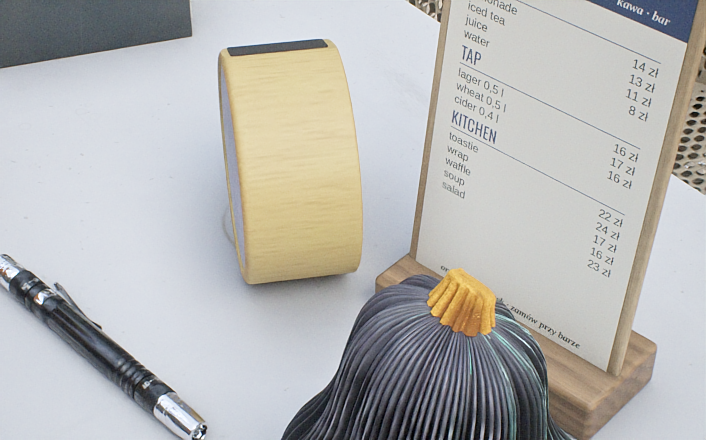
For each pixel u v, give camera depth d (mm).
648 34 520
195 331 651
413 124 775
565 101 558
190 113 782
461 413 454
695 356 640
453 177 616
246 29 848
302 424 517
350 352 473
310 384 626
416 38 841
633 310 577
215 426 607
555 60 553
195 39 839
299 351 642
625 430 606
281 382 627
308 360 637
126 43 830
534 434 473
